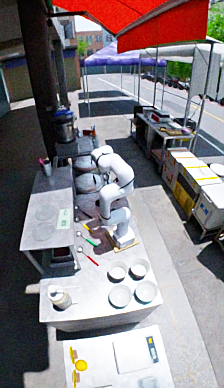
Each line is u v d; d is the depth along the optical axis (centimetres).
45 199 102.8
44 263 104.7
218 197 171.0
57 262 103.4
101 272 99.3
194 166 221.0
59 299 71.8
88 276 97.7
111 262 96.3
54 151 305.3
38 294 164.4
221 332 119.5
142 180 302.4
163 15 91.2
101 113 641.6
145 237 214.2
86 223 128.6
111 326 127.6
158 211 245.8
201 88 268.4
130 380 65.6
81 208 140.5
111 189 80.0
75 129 236.5
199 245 197.8
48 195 105.5
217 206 162.7
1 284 170.9
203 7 55.0
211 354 106.4
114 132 477.6
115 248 109.8
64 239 80.8
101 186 165.6
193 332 125.6
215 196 172.5
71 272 99.9
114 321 104.0
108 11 136.0
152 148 367.6
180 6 70.4
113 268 100.5
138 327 136.7
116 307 83.2
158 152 319.3
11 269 186.1
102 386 63.0
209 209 177.5
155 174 314.5
